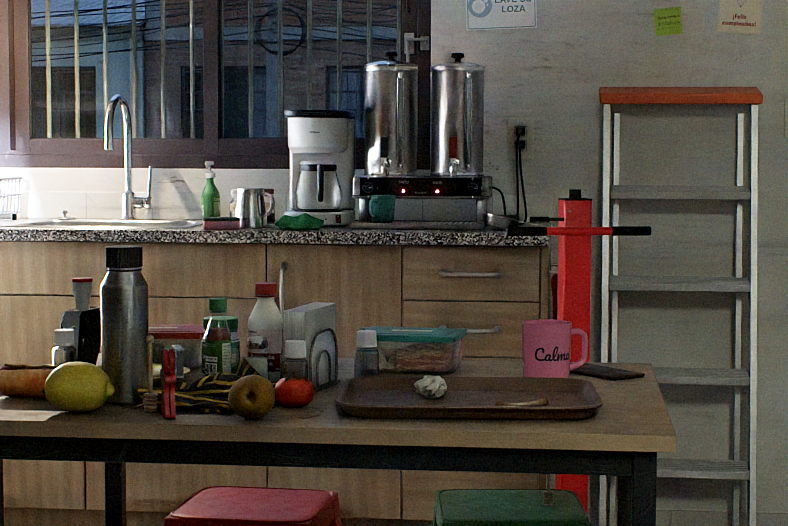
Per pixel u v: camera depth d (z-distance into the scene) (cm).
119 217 466.0
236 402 218.2
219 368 248.1
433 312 404.8
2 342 418.7
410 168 431.6
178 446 219.9
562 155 450.4
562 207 354.5
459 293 403.7
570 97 448.9
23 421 218.9
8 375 237.3
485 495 303.9
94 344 261.1
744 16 441.5
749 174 432.9
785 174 443.7
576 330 257.4
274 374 253.4
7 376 237.3
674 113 445.9
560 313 357.2
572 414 219.4
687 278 434.5
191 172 463.2
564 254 353.4
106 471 285.3
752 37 441.8
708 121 445.0
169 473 416.3
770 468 450.7
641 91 435.9
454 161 418.3
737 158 438.2
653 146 447.3
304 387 228.3
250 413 218.8
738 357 437.6
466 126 426.5
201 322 412.1
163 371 221.0
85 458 221.6
